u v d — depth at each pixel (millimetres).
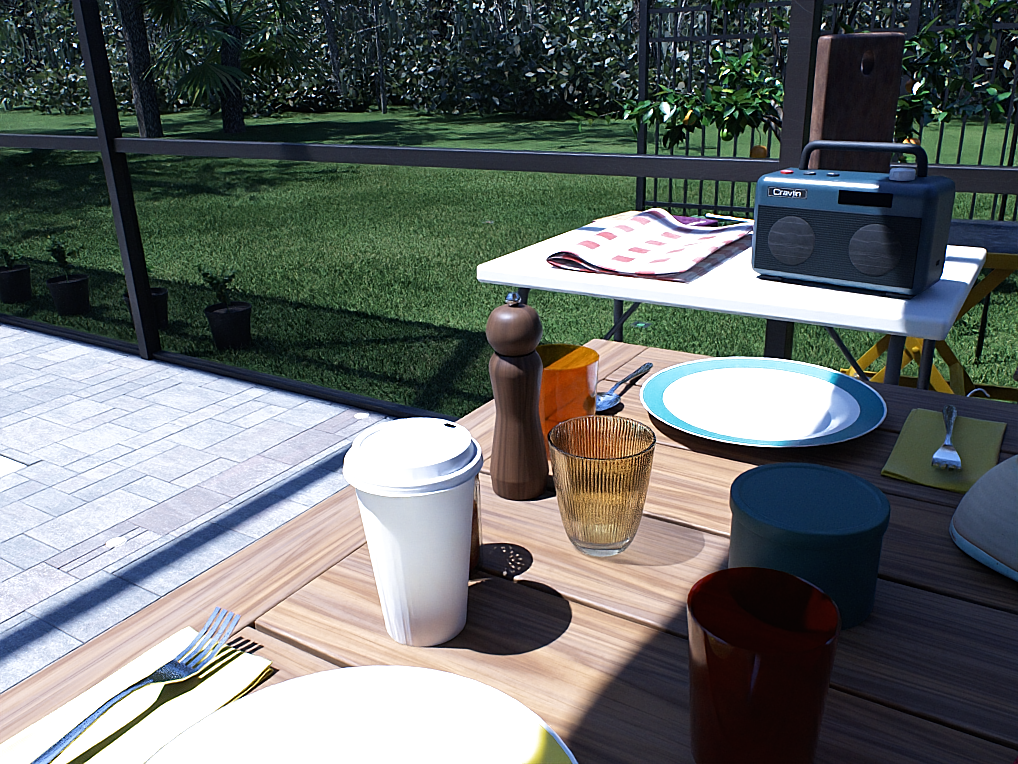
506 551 715
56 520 2311
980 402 973
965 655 576
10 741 522
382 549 571
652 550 709
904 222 1355
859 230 1402
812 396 991
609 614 631
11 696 568
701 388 1021
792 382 1018
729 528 736
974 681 552
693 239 1834
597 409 985
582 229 2044
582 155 2226
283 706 525
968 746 501
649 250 1744
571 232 2014
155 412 3009
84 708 551
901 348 1390
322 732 513
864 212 1392
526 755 483
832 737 511
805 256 1474
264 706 524
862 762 493
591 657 586
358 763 501
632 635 606
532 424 778
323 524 765
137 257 3422
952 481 792
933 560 681
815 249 1460
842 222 1418
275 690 534
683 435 917
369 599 657
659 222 1915
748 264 1664
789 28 1850
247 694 563
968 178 1776
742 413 958
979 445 866
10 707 558
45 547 2184
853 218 1404
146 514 2326
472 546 677
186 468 2582
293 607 650
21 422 2964
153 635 624
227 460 2627
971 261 1628
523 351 749
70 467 2616
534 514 770
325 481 2474
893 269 1387
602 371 1107
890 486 797
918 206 1337
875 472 824
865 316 1356
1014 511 645
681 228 1932
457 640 607
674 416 921
